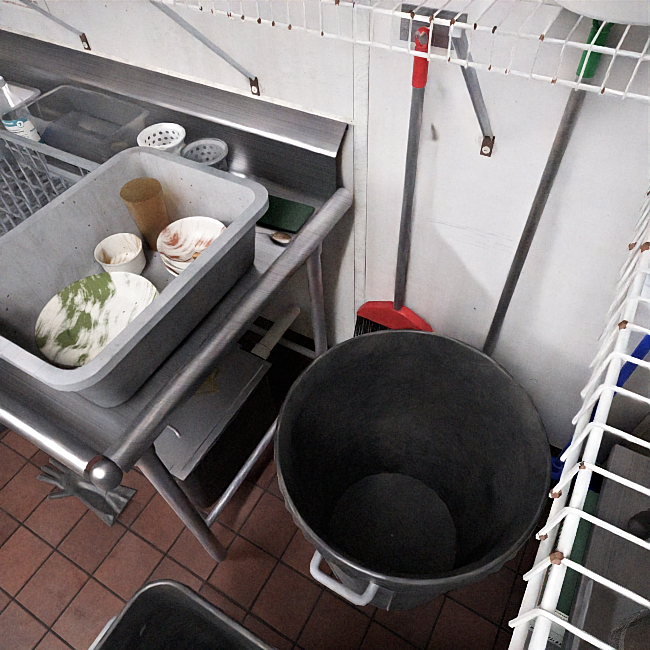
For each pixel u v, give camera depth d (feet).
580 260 3.568
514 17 2.732
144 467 3.286
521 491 3.555
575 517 0.794
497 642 4.635
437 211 3.900
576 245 3.501
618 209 3.177
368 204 4.211
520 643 0.806
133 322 2.693
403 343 4.069
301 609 4.863
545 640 0.697
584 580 2.560
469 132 3.317
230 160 4.366
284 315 5.787
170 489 3.637
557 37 2.697
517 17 2.725
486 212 3.682
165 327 3.015
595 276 3.597
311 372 3.862
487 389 3.928
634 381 4.099
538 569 0.814
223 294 3.486
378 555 5.090
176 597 2.811
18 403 2.873
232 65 3.670
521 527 3.128
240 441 5.433
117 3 4.071
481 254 3.977
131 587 5.047
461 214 3.806
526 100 2.998
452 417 4.485
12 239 3.156
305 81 3.682
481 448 4.334
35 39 4.862
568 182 3.217
